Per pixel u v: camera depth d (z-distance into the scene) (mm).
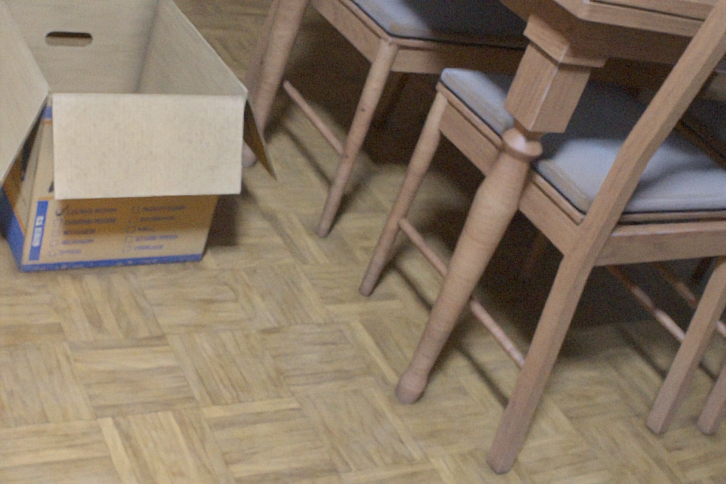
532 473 1520
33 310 1523
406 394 1571
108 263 1658
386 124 2413
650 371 1848
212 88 1671
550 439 1601
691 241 1439
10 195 1611
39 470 1268
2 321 1483
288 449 1427
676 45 1336
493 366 1727
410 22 1707
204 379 1502
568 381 1749
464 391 1647
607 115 1599
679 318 2047
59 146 1429
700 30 1135
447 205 2172
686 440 1695
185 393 1466
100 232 1609
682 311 2076
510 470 1513
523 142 1316
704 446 1694
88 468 1295
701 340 1594
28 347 1453
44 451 1297
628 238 1355
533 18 1256
